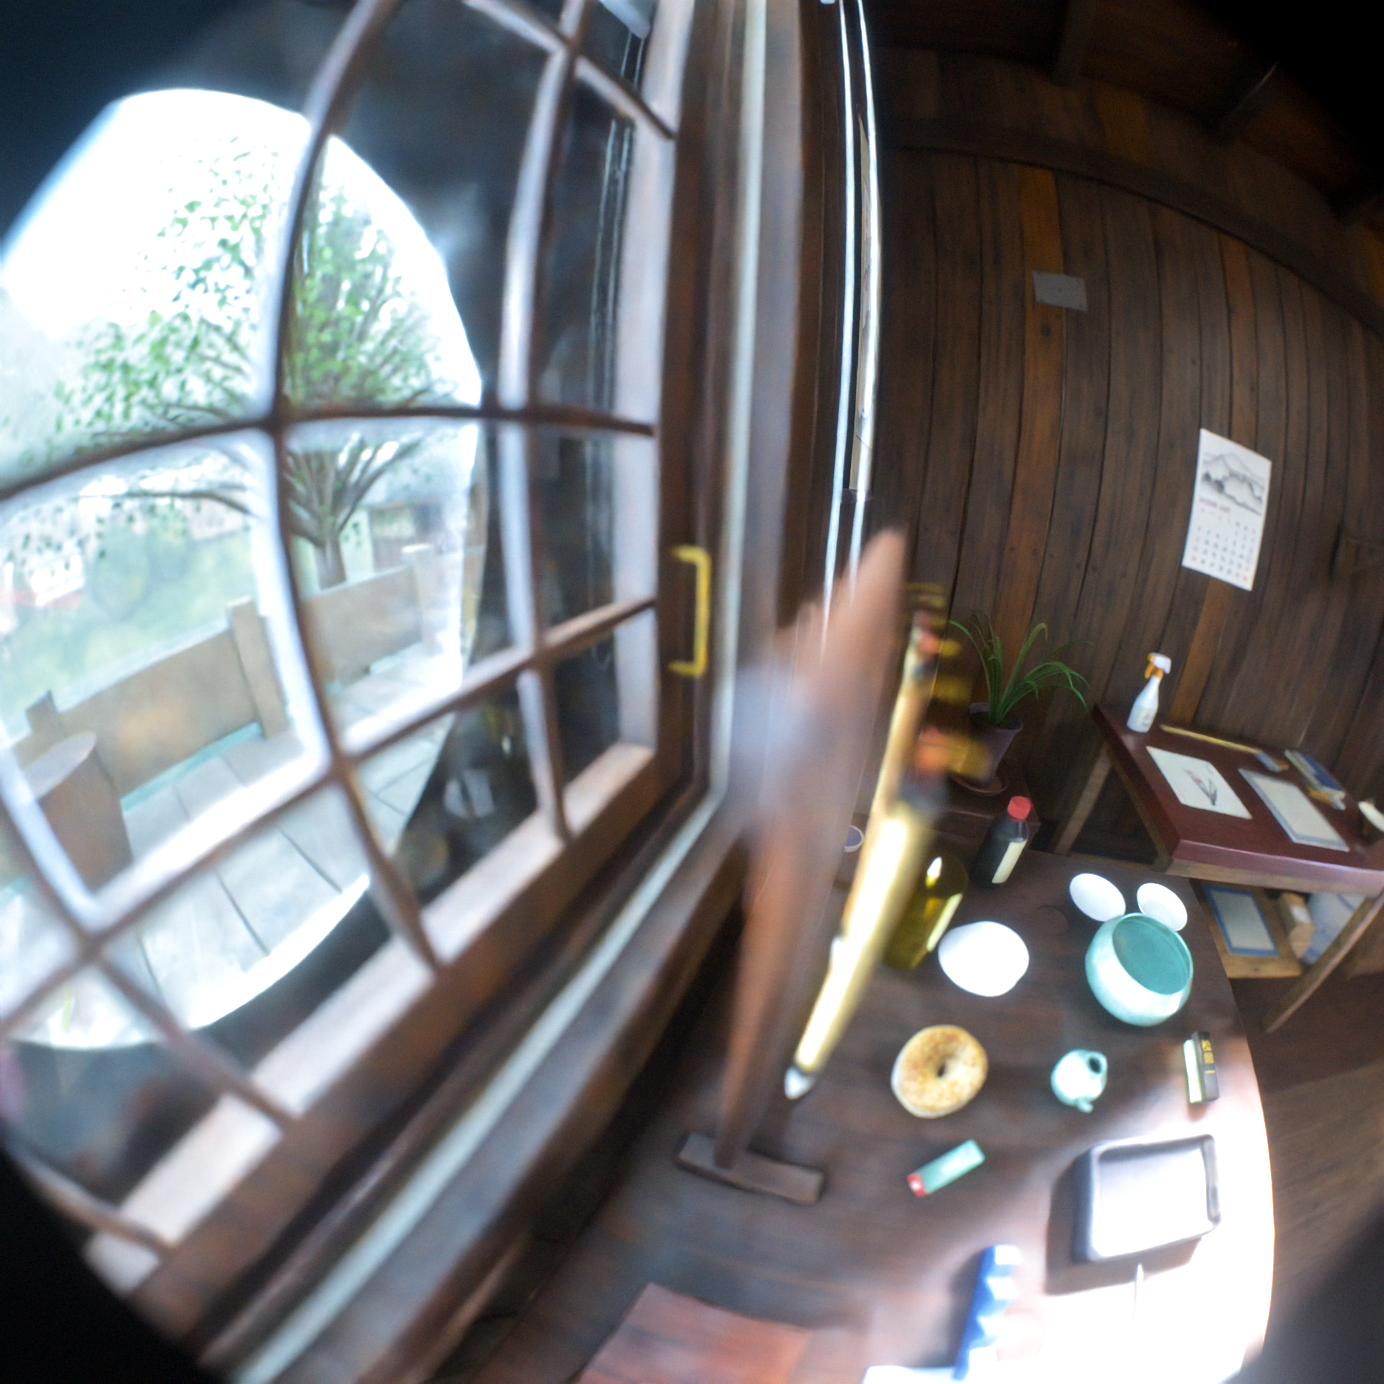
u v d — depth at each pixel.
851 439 0.781
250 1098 0.083
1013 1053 0.352
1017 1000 0.410
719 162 0.218
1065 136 0.502
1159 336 0.729
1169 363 0.751
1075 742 1.309
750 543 0.379
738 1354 0.116
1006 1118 0.288
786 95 0.188
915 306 1.004
